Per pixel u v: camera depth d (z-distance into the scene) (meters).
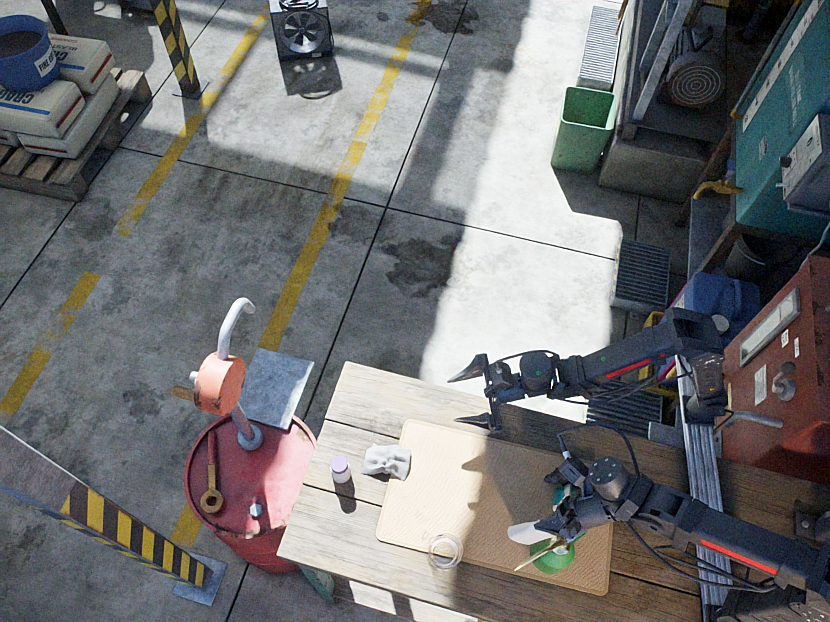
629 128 2.733
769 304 1.706
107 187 2.944
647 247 2.752
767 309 1.710
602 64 3.409
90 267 2.706
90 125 2.888
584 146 2.914
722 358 1.118
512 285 2.714
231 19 3.635
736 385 1.790
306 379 1.821
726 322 2.078
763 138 2.042
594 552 1.301
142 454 2.286
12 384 2.413
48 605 2.016
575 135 2.869
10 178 2.846
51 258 2.726
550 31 3.651
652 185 2.925
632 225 2.906
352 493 1.356
